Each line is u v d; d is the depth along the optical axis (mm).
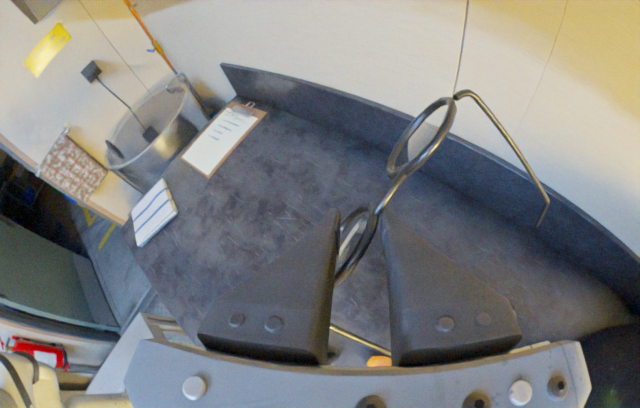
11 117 447
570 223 297
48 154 634
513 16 172
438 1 220
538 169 307
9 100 410
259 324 62
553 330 304
